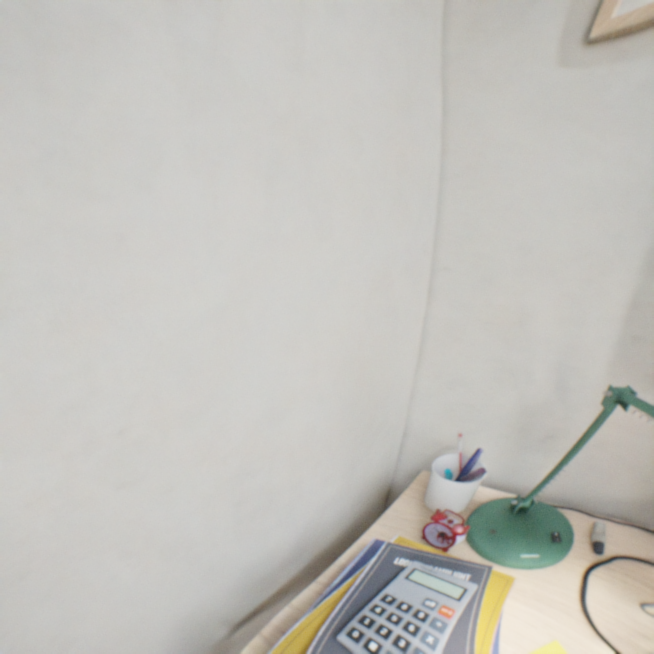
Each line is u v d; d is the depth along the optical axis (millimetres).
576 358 493
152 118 176
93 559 211
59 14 124
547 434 548
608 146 376
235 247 256
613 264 428
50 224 156
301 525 466
